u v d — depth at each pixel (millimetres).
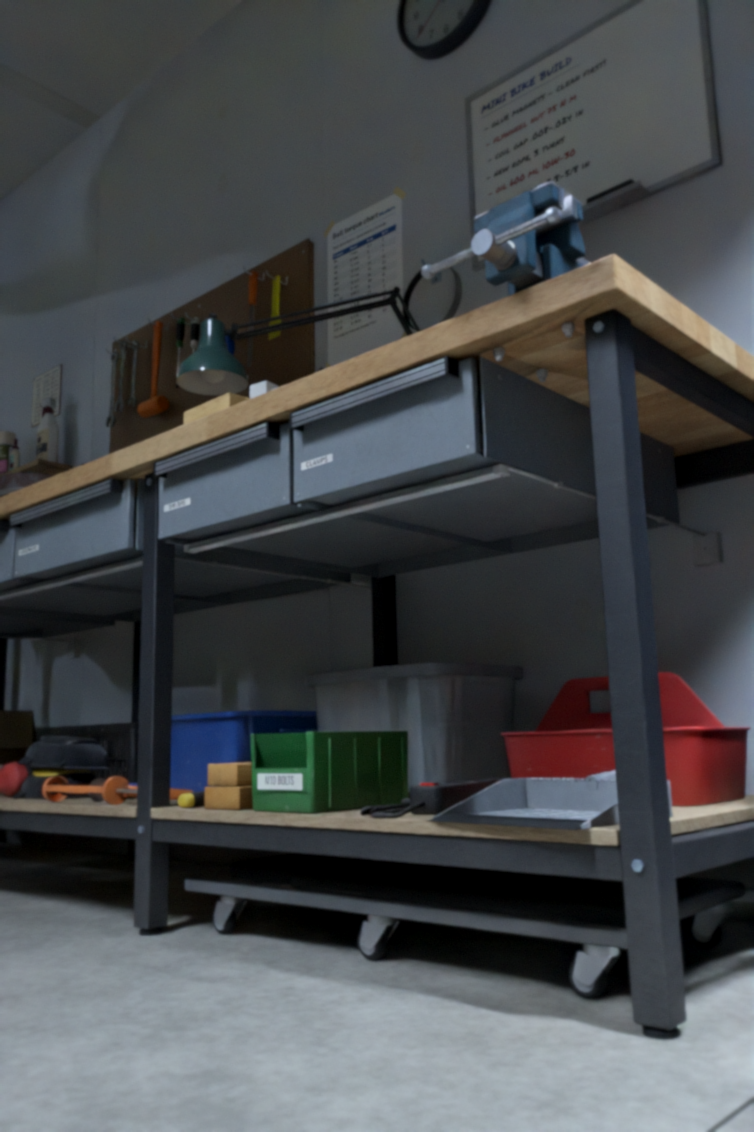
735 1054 987
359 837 1369
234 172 3052
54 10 3168
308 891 1531
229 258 3014
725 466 1754
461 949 1505
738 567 1785
